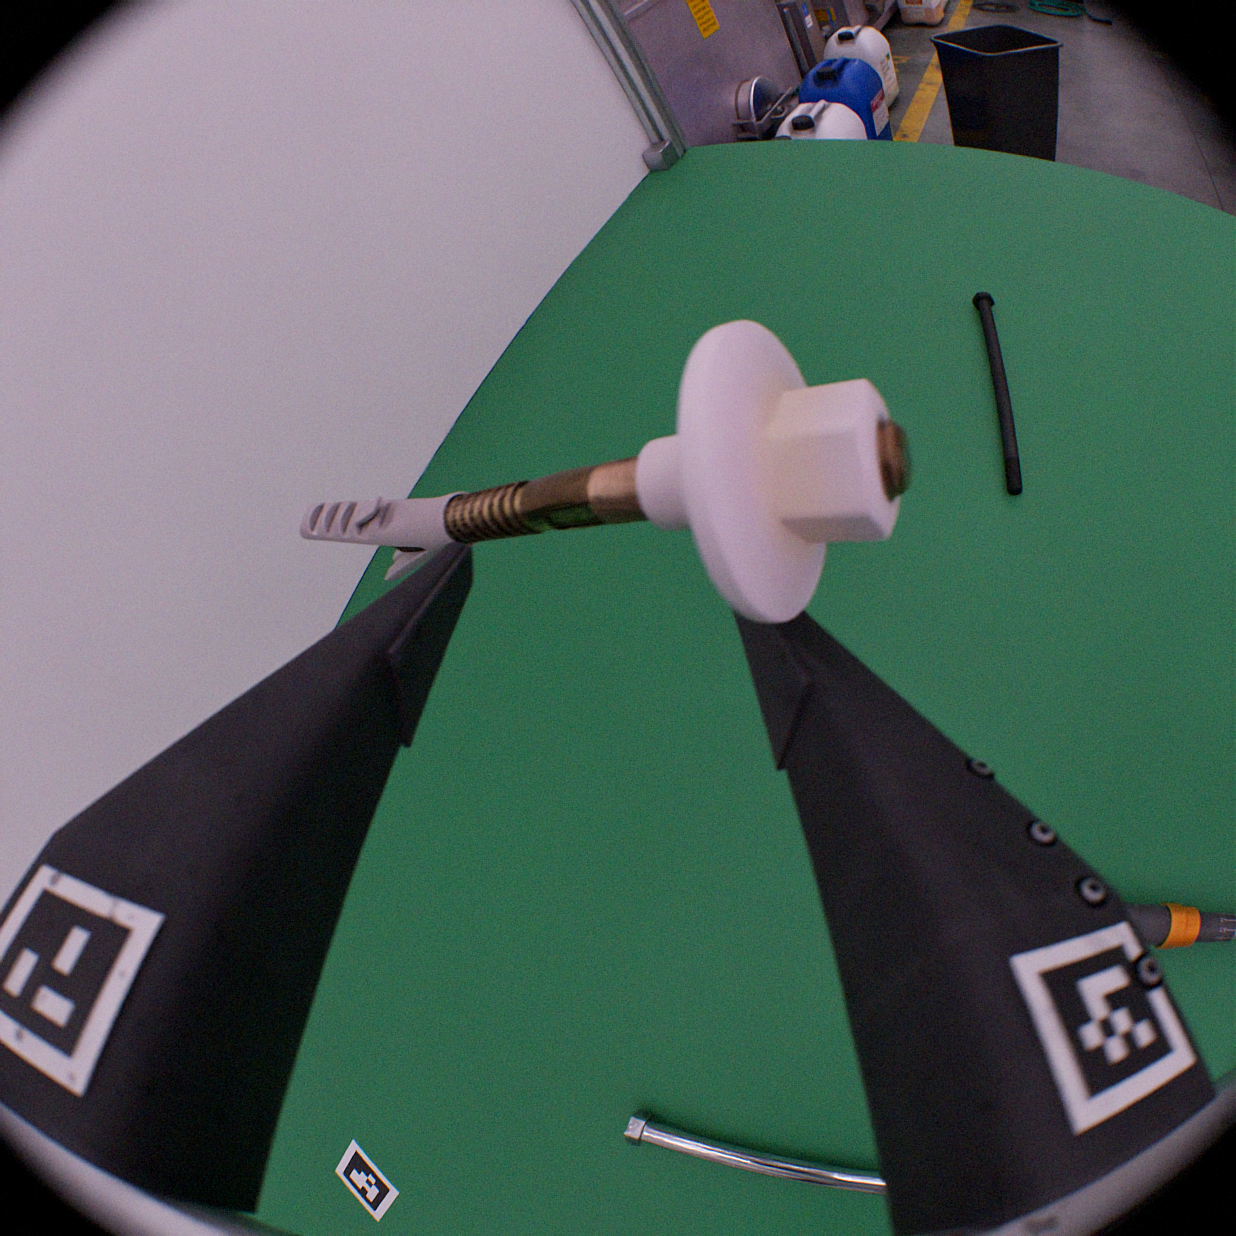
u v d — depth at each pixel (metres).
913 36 1.736
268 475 0.498
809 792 0.063
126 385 0.348
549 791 0.431
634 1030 0.335
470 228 0.549
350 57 0.335
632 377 0.544
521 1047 0.363
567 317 0.635
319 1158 0.395
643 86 0.573
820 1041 0.282
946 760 0.050
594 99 0.568
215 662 0.517
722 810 0.367
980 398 0.371
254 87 0.291
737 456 0.055
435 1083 0.380
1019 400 0.354
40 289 0.245
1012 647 0.312
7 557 0.303
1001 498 0.343
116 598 0.407
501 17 0.410
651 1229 0.263
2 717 0.325
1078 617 0.294
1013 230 0.397
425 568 0.088
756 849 0.348
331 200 0.415
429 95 0.420
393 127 0.416
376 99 0.384
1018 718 0.297
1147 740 0.248
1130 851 0.233
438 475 0.633
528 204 0.589
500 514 0.095
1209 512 0.256
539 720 0.457
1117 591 0.284
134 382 0.353
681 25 1.016
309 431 0.516
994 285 0.391
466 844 0.448
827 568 0.390
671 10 0.964
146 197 0.280
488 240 0.574
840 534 0.062
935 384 0.393
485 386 0.656
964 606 0.335
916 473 0.379
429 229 0.512
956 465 0.366
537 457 0.564
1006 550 0.331
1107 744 0.262
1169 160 0.899
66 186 0.216
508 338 0.664
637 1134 0.281
